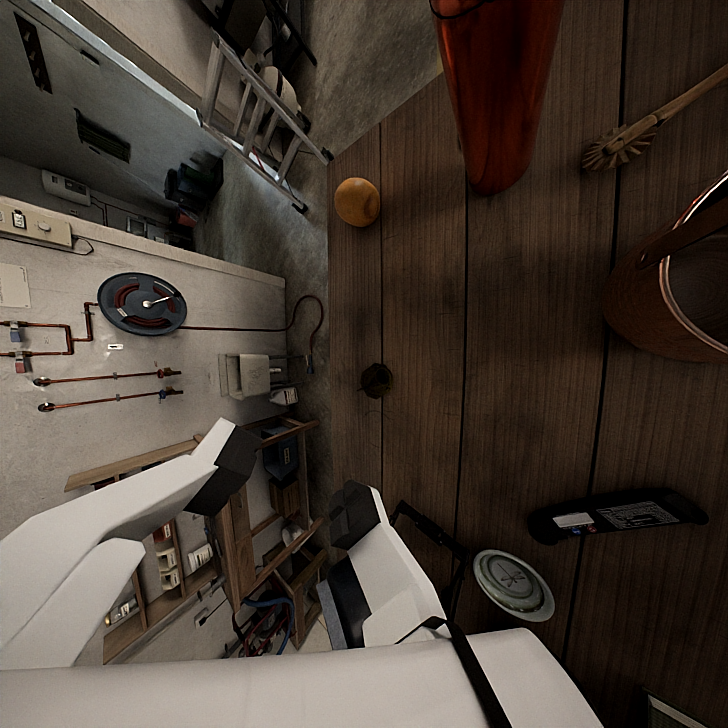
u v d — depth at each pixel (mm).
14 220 802
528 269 237
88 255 1002
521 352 249
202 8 1310
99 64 1778
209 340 1497
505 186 236
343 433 458
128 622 1134
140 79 1913
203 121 1160
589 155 193
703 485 170
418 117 299
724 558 165
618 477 203
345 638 316
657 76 166
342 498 77
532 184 227
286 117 1202
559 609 240
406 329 344
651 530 191
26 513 876
